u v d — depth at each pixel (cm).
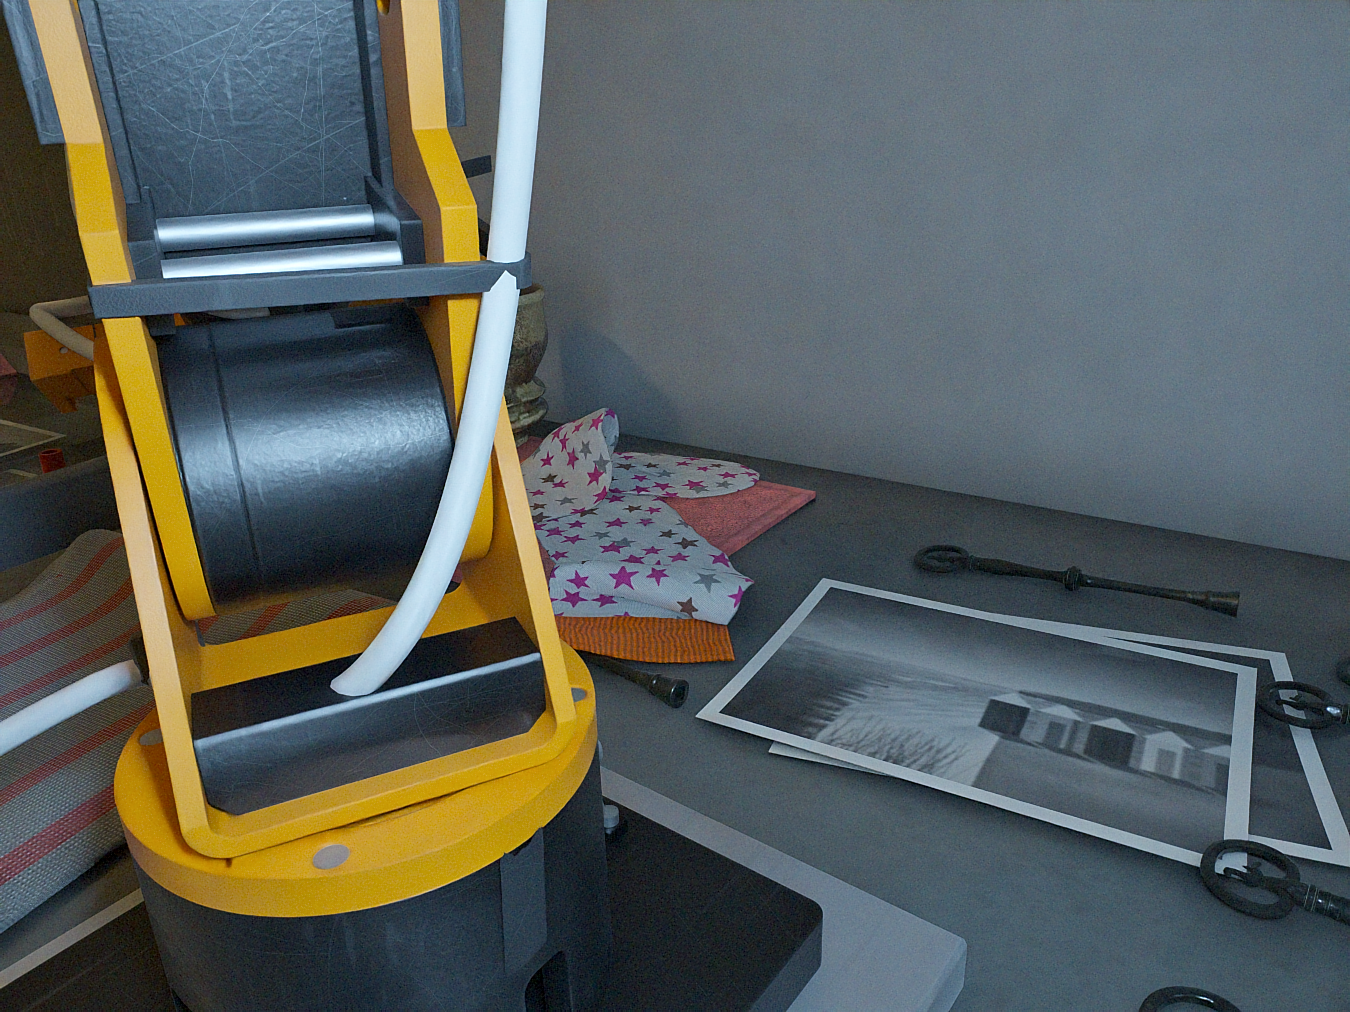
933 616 43.4
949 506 55.8
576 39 61.8
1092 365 51.8
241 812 17.1
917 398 57.6
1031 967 26.5
